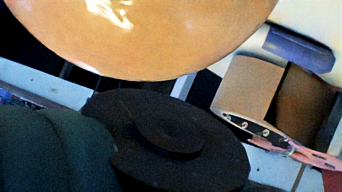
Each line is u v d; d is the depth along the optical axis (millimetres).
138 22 193
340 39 485
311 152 618
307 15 466
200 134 53
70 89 2979
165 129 52
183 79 2602
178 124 53
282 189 2142
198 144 51
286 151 672
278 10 484
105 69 215
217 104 653
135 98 55
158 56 204
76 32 201
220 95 655
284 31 518
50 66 4716
